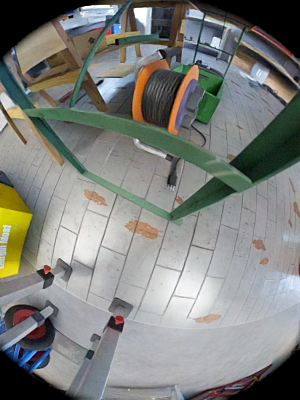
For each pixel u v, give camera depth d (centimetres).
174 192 41.9
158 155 43.4
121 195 40.8
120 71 63.0
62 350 22.6
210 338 28.7
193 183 42.7
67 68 19.8
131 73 62.6
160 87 22.0
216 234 39.1
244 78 83.1
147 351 27.7
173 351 27.6
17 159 45.9
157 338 29.9
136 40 30.1
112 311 32.3
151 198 41.3
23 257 34.8
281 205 41.7
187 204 23.9
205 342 28.2
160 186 42.2
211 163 8.2
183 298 34.3
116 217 39.9
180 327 31.2
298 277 31.4
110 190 41.3
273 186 43.7
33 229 38.0
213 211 40.7
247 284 34.4
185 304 33.7
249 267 36.0
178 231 39.3
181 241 38.6
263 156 6.1
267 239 38.3
